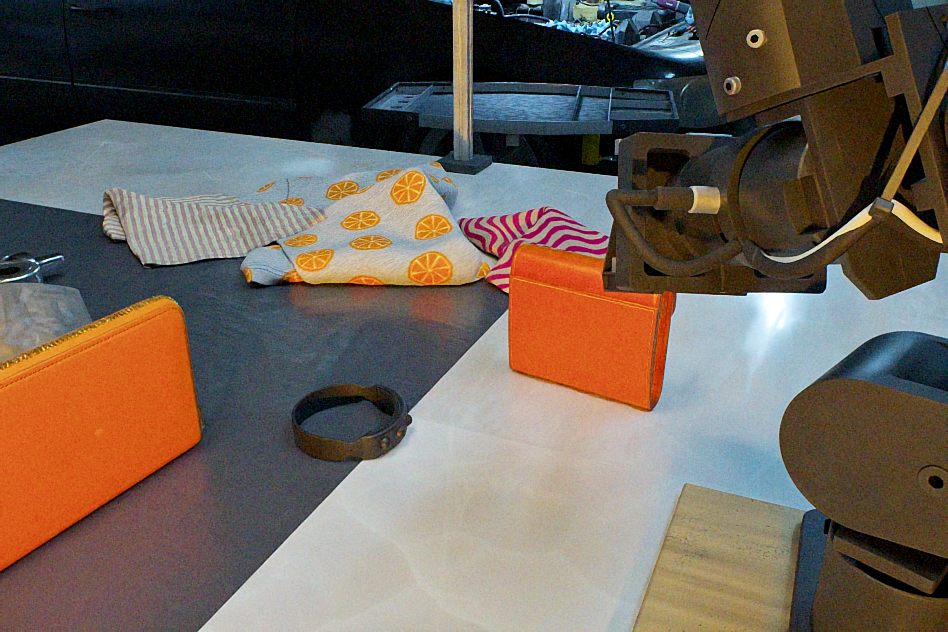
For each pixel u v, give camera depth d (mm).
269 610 421
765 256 334
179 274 813
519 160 2991
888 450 314
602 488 511
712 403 601
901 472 313
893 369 320
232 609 421
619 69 2719
